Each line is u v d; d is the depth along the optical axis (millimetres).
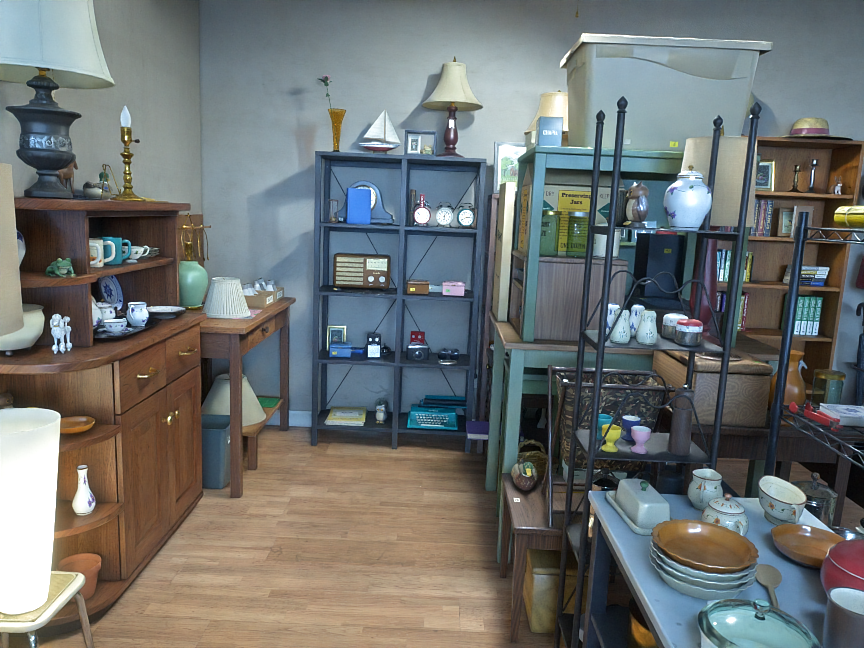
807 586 1244
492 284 4004
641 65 2431
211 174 3913
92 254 2249
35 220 2061
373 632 2170
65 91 2478
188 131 3687
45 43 1850
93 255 2252
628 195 1606
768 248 3929
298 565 2553
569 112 2774
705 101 2458
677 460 1668
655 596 1189
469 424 3595
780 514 1457
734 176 2091
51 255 2079
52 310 2108
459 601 2364
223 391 3513
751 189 2123
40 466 1678
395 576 2506
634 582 1248
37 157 1968
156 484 2492
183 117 3608
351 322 4053
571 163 2390
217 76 3820
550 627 2198
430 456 3745
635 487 1514
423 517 2998
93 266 2258
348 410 4034
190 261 3342
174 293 2820
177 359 2626
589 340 1730
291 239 3972
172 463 2623
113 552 2245
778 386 1833
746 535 1437
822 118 3567
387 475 3451
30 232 2067
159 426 2482
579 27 3755
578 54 2525
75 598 1925
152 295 2822
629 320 1756
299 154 3889
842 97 3803
